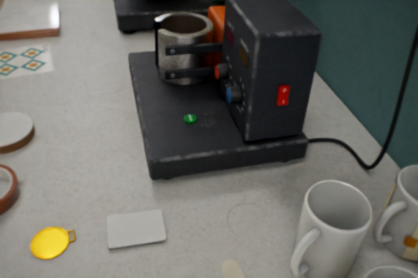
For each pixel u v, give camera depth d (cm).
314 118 78.1
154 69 78.8
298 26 55.2
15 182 57.4
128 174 63.1
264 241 54.6
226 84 68.1
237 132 64.6
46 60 89.7
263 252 53.2
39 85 81.6
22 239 52.3
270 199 60.7
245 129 61.2
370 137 74.4
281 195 61.5
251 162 63.5
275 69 56.0
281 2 62.3
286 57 55.4
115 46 97.0
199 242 53.8
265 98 58.4
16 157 64.5
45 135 69.3
